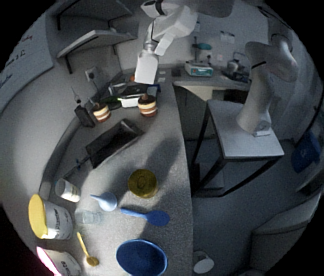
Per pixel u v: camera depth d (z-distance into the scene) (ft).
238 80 2.658
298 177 1.987
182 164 1.058
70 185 0.759
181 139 1.272
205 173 3.011
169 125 1.451
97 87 2.310
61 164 1.154
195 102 3.161
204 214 2.798
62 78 1.131
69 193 0.698
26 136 0.574
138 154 1.189
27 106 0.543
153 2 0.327
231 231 2.109
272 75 2.396
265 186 2.771
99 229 0.641
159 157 1.140
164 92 2.144
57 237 0.326
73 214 0.701
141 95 1.682
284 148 3.588
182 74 2.999
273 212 1.820
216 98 2.975
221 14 0.314
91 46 1.489
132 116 1.676
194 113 3.498
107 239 0.580
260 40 1.667
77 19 0.681
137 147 1.256
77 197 0.798
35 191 0.572
